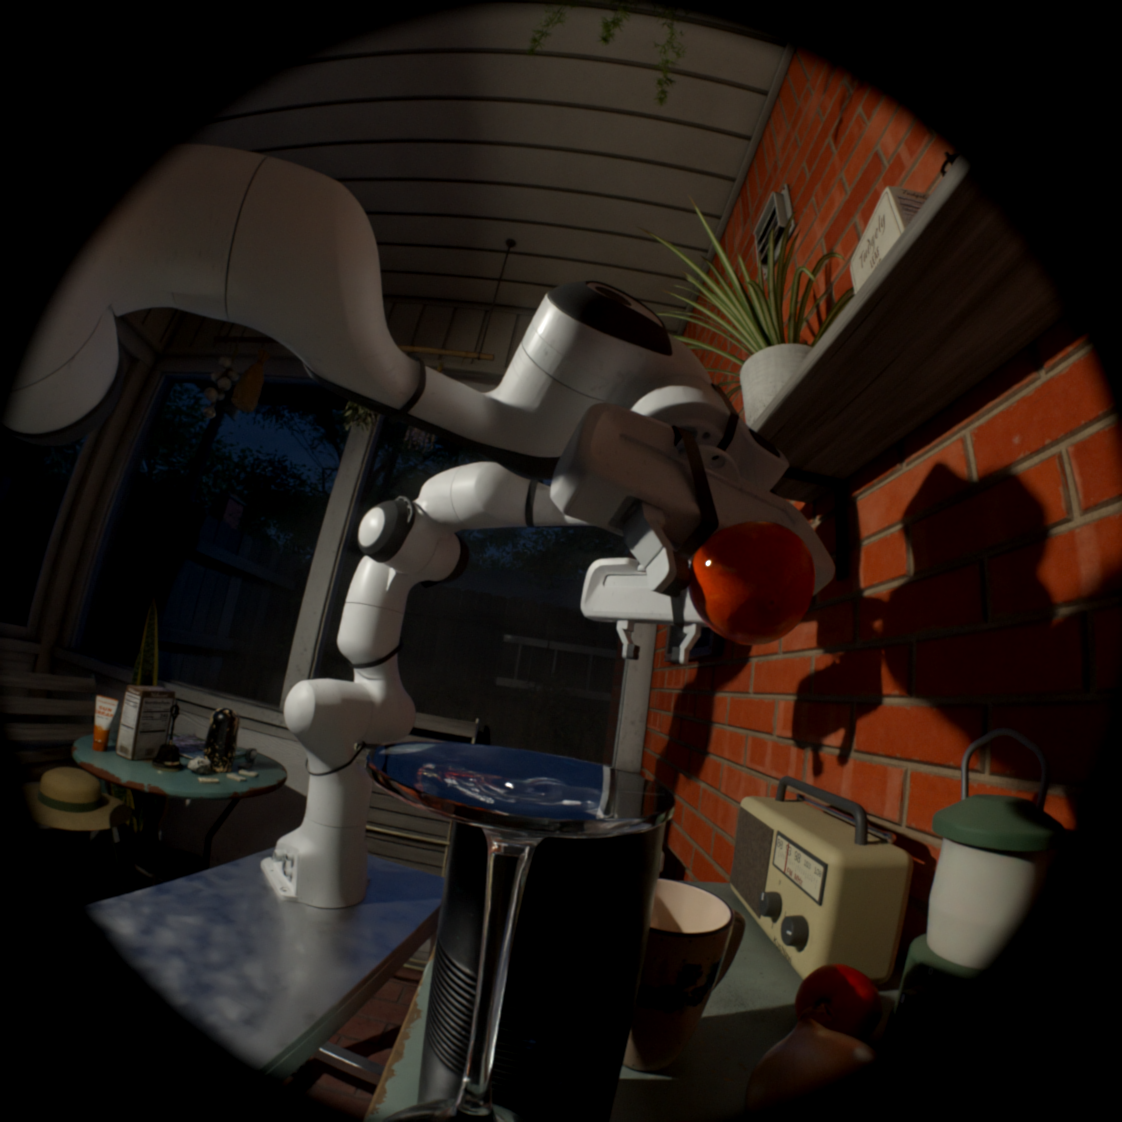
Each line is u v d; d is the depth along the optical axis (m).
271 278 0.227
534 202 1.437
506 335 1.943
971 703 0.367
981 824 0.222
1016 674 0.319
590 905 0.160
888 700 0.488
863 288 0.339
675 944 0.229
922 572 0.464
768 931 0.403
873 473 0.572
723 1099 0.197
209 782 0.967
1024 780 0.288
